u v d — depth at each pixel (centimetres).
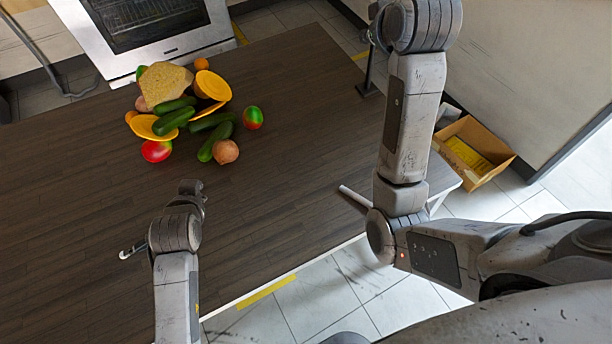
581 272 17.4
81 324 70.5
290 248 78.5
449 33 34.8
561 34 126.3
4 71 211.5
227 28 180.3
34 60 215.4
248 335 135.8
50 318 71.3
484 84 168.9
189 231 48.7
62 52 220.2
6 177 92.3
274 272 75.5
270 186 88.2
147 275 75.9
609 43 114.0
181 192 58.1
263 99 106.4
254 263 76.7
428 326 11.6
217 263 77.0
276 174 90.3
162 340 44.0
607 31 113.0
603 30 113.9
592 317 11.3
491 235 29.5
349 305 141.1
